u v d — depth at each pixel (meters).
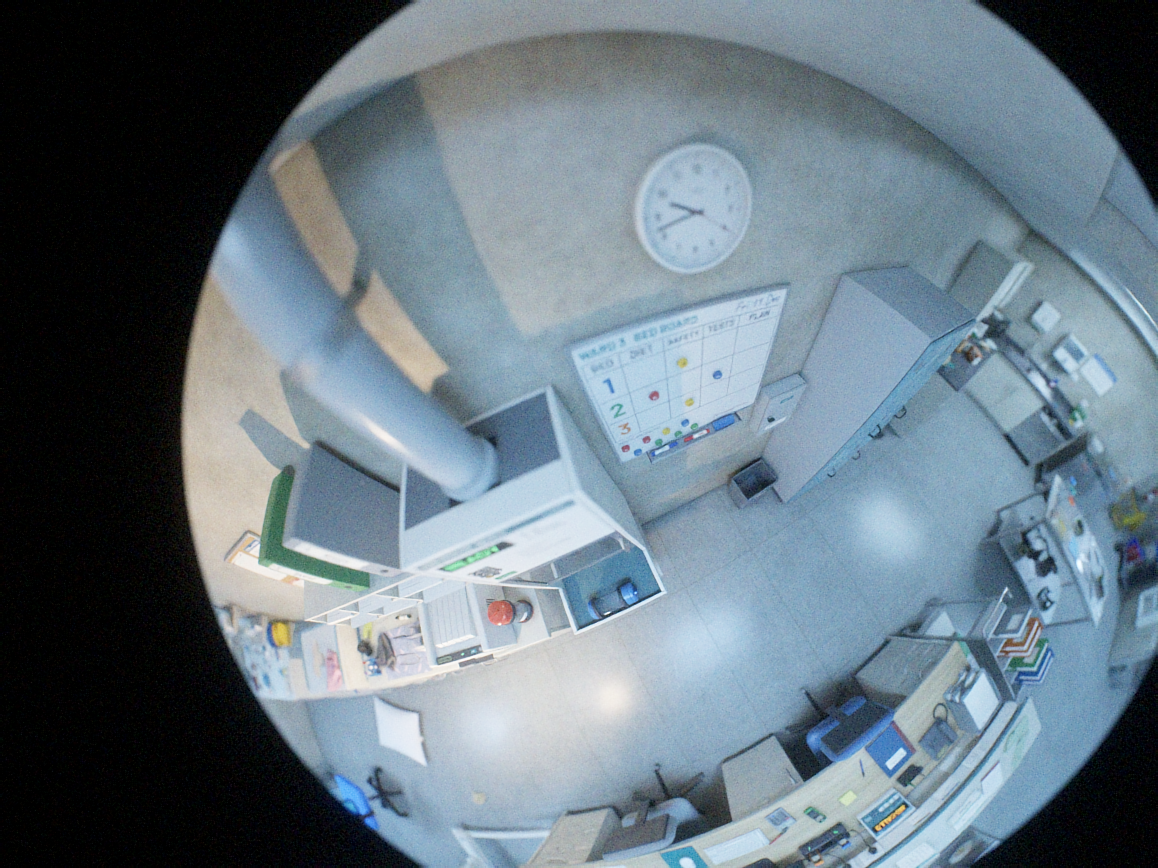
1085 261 0.936
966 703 0.676
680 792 0.958
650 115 0.308
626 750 1.185
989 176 0.606
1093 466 1.381
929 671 0.933
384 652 0.710
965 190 0.734
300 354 0.135
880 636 1.602
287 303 0.098
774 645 1.628
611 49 0.190
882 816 0.427
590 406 0.797
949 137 0.405
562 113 0.252
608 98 0.260
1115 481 1.180
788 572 1.920
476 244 0.346
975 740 0.542
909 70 0.154
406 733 0.801
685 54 0.228
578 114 0.264
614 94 0.257
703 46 0.221
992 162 0.391
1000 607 0.973
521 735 1.141
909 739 0.718
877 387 0.971
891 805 0.463
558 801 0.863
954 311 0.835
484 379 0.555
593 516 0.650
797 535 2.079
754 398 1.309
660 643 1.635
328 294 0.153
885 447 2.547
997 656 0.854
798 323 1.021
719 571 1.929
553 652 1.537
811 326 1.082
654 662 1.559
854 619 1.696
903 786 0.525
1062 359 1.735
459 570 0.517
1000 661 0.802
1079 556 0.977
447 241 0.311
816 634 1.656
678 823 0.667
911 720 0.780
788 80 0.302
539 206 0.357
